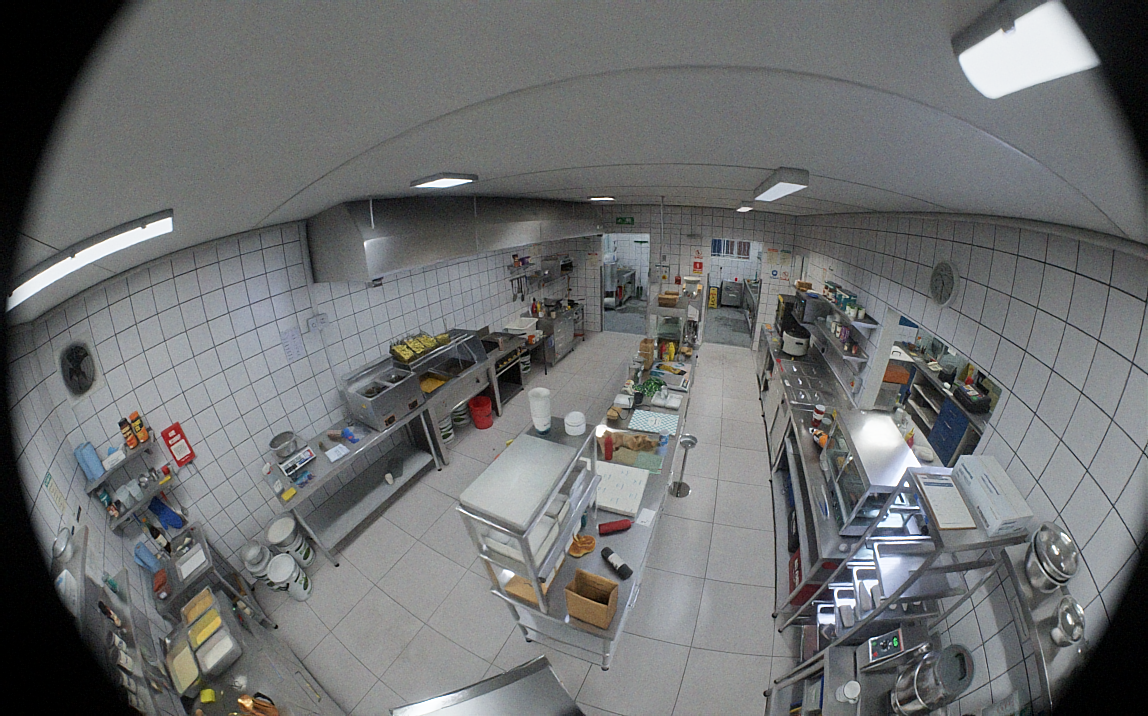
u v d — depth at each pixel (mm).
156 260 769
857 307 2287
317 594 1589
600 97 657
